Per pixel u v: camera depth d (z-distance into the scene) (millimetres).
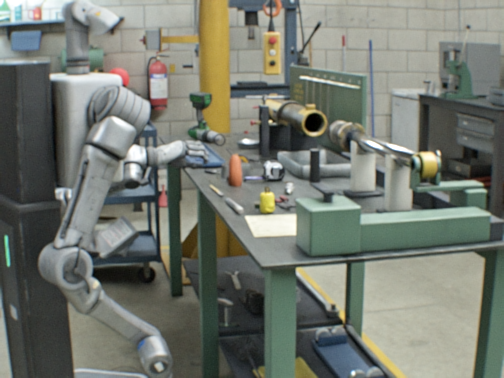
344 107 2963
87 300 1690
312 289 3181
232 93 5619
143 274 3938
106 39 6008
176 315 3500
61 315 1848
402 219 1664
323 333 2609
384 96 6643
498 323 1789
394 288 3840
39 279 1795
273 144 3185
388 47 6554
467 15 6181
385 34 6524
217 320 2727
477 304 3562
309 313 2985
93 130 1691
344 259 1610
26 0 5791
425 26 6592
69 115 1739
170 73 6184
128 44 6057
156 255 3889
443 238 1688
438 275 4031
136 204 5595
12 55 5859
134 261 3869
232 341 2713
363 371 2395
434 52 6663
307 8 6320
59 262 1611
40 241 1781
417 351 3040
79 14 1822
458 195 1849
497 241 1722
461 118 5320
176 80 6208
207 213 2633
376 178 2425
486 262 1794
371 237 1646
